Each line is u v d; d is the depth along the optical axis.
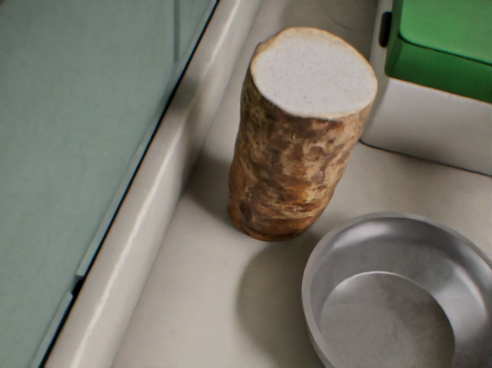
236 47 0.591
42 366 0.351
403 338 0.489
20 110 0.237
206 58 0.491
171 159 0.441
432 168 0.598
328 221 0.542
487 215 0.579
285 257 0.514
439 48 0.487
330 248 0.473
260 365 0.460
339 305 0.495
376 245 0.504
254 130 0.404
